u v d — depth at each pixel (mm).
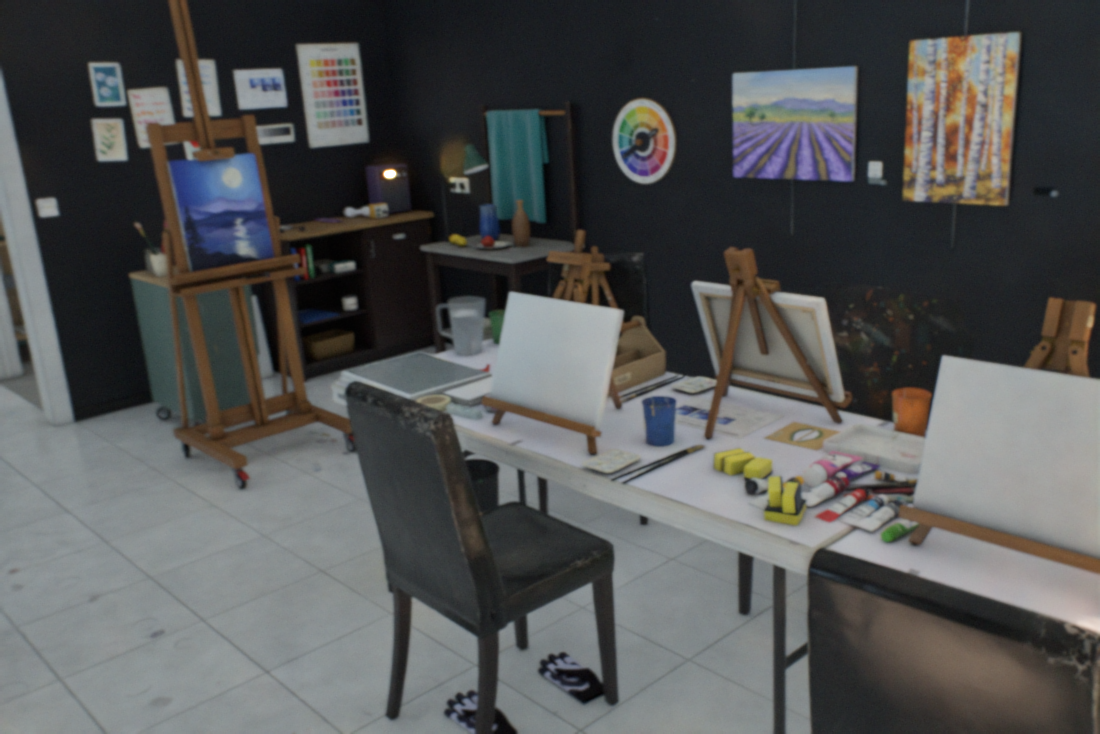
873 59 3983
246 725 2750
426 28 6022
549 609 3240
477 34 5693
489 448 2674
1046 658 1254
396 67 6336
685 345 5067
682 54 4664
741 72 4448
